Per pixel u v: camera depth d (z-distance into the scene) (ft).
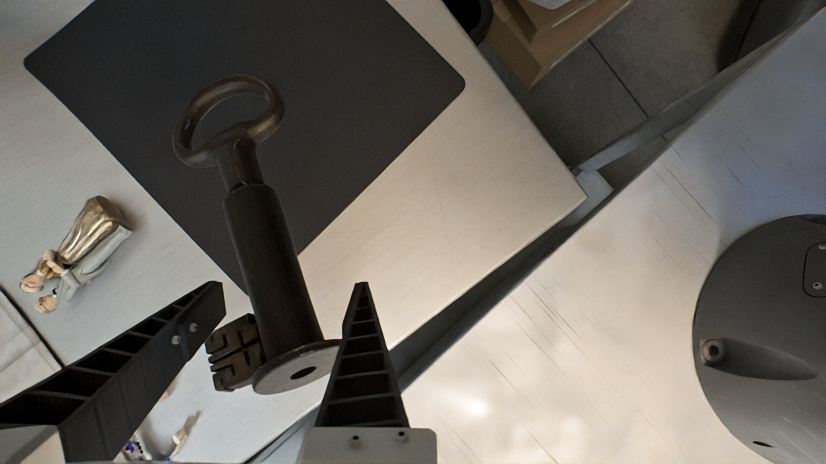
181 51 1.524
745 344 1.383
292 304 0.580
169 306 0.526
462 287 1.505
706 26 4.512
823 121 1.571
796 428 1.268
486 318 1.512
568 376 1.505
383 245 1.509
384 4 1.545
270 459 3.497
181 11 1.532
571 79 4.455
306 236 1.494
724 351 1.483
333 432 0.326
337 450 0.311
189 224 1.490
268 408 1.471
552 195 1.528
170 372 0.485
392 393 0.383
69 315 1.478
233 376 0.580
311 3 1.541
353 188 1.506
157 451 1.457
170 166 1.500
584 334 1.514
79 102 1.508
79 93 1.509
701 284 1.531
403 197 1.519
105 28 1.524
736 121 1.567
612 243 1.534
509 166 1.532
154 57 1.521
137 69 1.518
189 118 0.740
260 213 0.630
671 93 4.464
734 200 1.550
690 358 1.515
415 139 1.532
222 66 1.523
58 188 1.502
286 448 3.504
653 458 1.494
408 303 1.499
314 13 1.539
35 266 1.485
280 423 1.469
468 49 1.553
